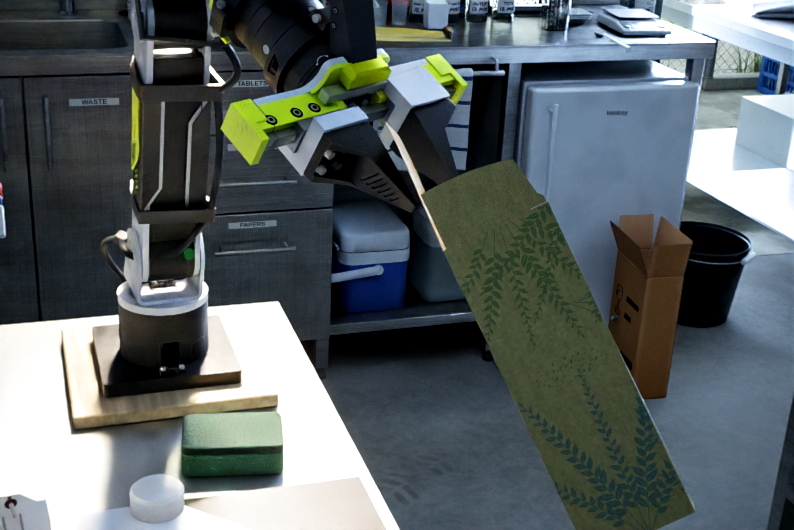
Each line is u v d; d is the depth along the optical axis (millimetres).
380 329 3123
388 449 2814
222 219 2841
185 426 1104
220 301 2922
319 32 734
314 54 734
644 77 3086
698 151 4485
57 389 1224
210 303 2916
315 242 2941
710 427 2985
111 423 1158
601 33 3034
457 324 3490
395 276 3140
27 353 1296
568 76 3055
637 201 3139
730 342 3461
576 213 3094
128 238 1193
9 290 2745
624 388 622
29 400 1200
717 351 3401
